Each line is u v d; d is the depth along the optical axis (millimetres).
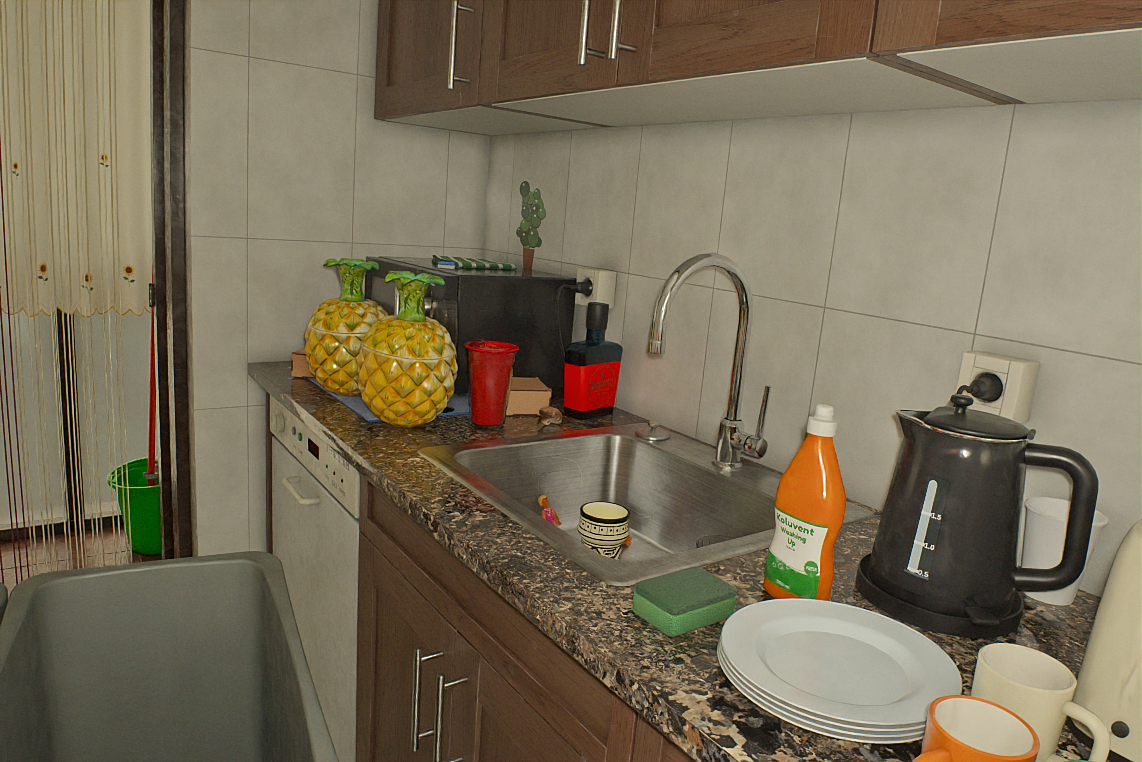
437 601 1119
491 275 1608
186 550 1923
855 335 1197
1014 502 807
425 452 1261
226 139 1699
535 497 1392
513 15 1345
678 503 1359
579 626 772
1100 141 903
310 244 1857
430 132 1970
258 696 944
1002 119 995
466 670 1055
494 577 892
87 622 856
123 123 2570
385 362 1323
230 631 931
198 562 904
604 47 1133
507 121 1686
